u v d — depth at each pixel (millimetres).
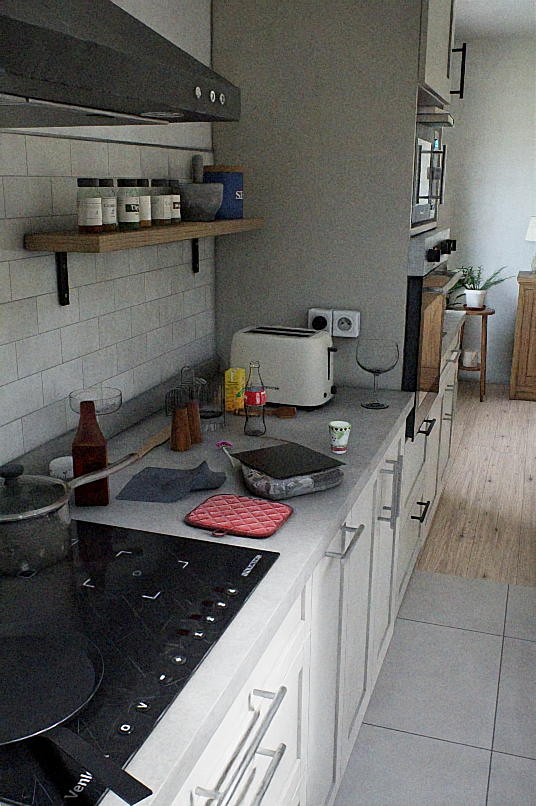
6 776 768
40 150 1482
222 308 2371
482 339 5463
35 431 1557
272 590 1145
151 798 752
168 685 915
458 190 5820
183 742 829
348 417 1997
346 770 2046
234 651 994
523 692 2368
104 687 909
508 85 5525
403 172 2100
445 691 2372
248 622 1060
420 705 2307
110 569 1189
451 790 1978
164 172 1975
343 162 2144
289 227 2240
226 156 2245
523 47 5431
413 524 2758
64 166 1562
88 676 925
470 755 2102
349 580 1691
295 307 2296
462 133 5707
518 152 5619
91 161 1653
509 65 5489
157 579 1161
